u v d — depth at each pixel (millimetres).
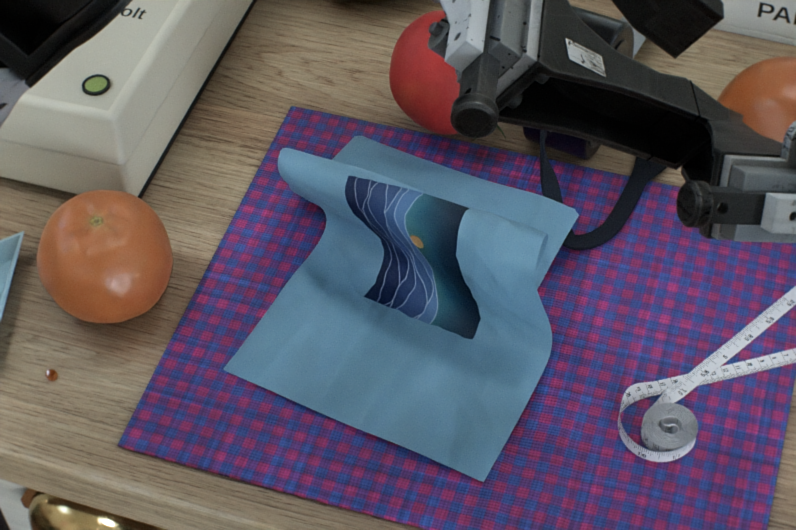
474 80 417
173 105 769
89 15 463
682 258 727
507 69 429
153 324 707
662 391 674
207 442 661
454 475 648
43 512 738
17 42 476
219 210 755
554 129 456
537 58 425
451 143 781
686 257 727
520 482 645
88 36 465
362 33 842
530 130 761
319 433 663
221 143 786
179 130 791
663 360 686
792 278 717
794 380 677
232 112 802
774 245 732
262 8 859
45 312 713
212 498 644
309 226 744
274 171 769
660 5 513
